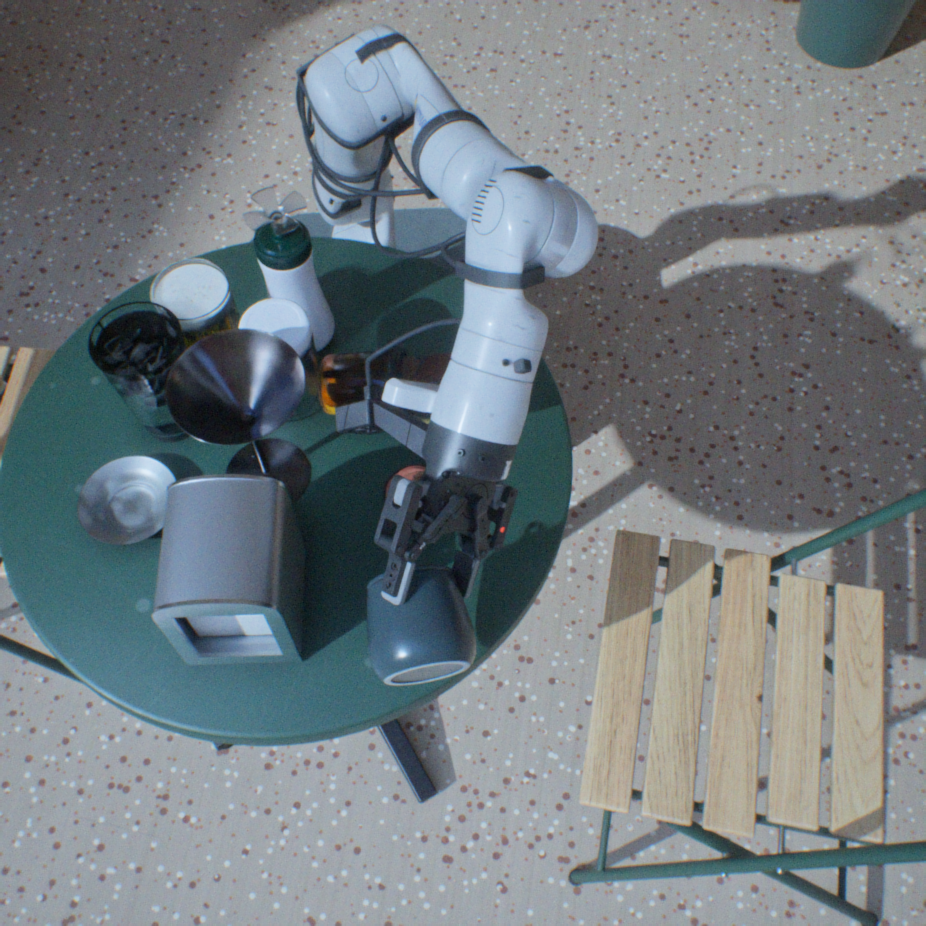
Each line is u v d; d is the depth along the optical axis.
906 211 2.192
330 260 1.212
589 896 1.548
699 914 1.534
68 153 2.298
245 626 0.963
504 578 1.016
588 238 0.812
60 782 1.636
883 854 1.022
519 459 1.080
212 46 2.463
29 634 1.756
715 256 2.138
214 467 1.079
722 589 1.300
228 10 2.525
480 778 1.633
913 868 1.562
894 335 2.037
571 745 1.656
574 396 1.976
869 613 1.280
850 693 1.232
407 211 1.811
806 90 2.371
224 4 2.536
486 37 2.469
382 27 0.997
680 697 1.232
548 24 2.489
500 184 0.782
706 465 1.901
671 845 1.582
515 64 2.422
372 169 1.178
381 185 1.403
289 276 1.030
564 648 1.735
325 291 1.190
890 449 1.913
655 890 1.551
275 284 1.046
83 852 1.585
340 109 0.981
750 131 2.310
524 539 1.036
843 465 1.898
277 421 0.923
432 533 0.829
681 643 1.264
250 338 0.957
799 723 1.215
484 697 1.696
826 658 1.560
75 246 2.168
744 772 1.189
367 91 0.982
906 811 1.602
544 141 2.301
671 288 2.099
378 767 1.643
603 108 2.350
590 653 1.730
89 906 1.548
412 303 1.180
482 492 0.870
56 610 1.004
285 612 0.896
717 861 1.251
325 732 0.948
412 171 2.262
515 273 0.783
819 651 1.257
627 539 1.332
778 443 1.922
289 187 2.243
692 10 2.508
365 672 0.971
